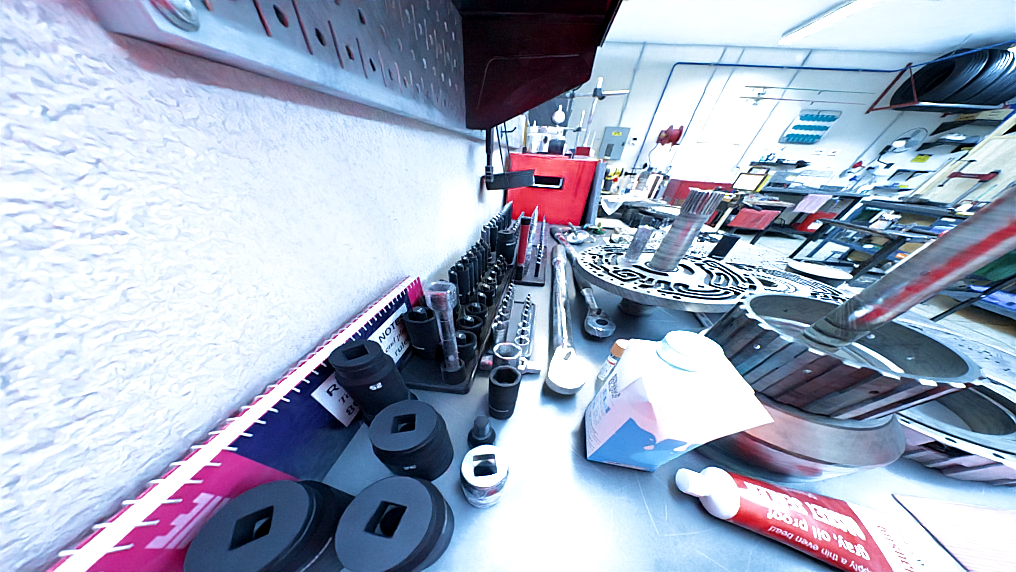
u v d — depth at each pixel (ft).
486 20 0.971
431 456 0.516
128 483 0.349
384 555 0.336
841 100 11.387
